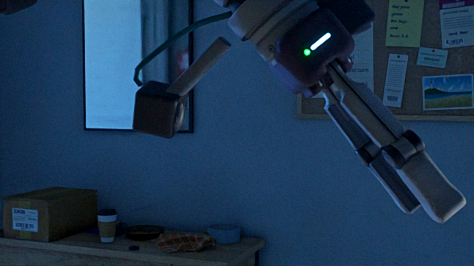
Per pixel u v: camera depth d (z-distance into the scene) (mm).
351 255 2029
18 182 2517
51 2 2403
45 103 2444
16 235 2112
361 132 341
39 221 2068
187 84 326
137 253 1927
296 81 303
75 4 2363
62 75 2406
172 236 1986
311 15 295
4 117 2523
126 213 2337
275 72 335
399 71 1923
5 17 2490
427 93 1897
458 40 1853
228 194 2178
